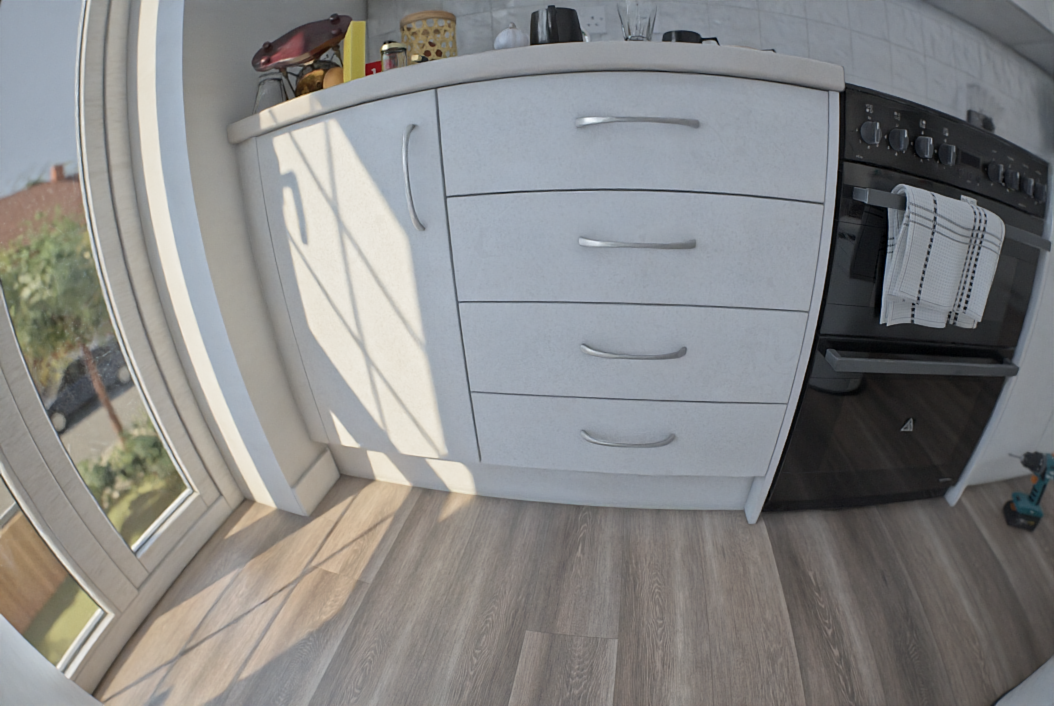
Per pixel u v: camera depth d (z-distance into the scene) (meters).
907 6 0.603
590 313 0.668
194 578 0.675
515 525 0.886
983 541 0.567
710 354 0.661
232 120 0.601
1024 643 0.288
